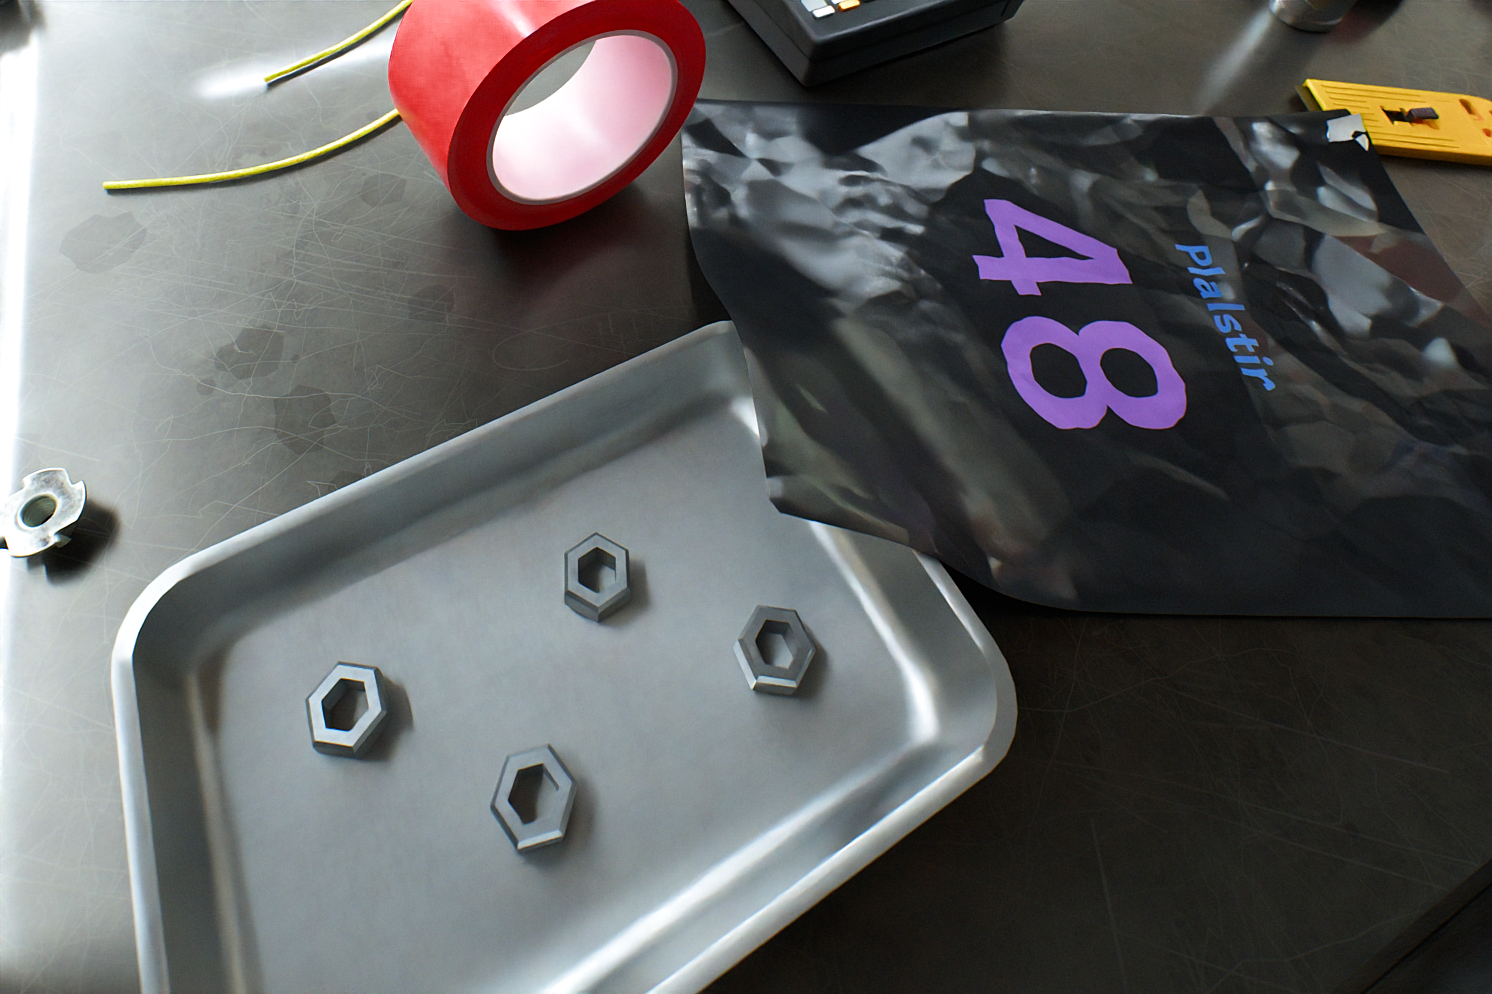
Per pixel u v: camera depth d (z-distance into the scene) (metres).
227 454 0.294
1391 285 0.365
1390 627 0.274
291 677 0.248
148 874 0.198
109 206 0.362
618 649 0.257
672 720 0.246
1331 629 0.273
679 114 0.367
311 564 0.261
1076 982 0.215
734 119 0.411
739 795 0.235
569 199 0.358
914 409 0.311
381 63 0.430
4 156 0.377
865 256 0.362
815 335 0.319
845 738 0.245
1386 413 0.324
